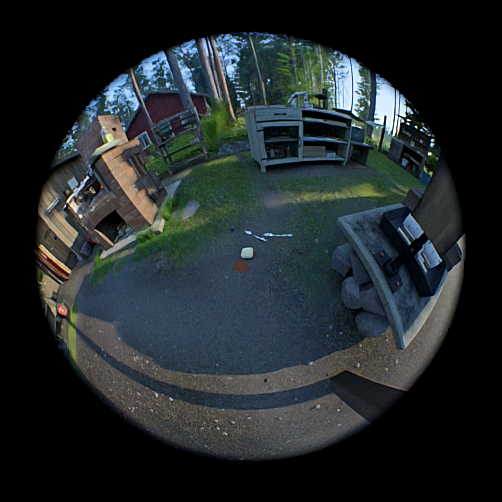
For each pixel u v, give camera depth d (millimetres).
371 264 316
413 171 1310
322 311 543
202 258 852
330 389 289
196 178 1769
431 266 188
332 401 237
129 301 724
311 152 1331
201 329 584
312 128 1352
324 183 1170
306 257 732
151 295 738
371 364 287
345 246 573
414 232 291
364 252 346
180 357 489
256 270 742
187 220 1136
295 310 578
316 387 319
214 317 617
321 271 665
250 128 1175
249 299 651
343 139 1163
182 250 921
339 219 448
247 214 1031
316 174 1305
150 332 578
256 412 280
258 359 466
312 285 632
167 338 557
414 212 147
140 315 651
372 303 315
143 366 426
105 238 1009
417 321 137
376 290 314
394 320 194
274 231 886
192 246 932
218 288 712
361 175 1255
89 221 727
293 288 645
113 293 788
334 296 570
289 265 725
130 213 924
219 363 469
